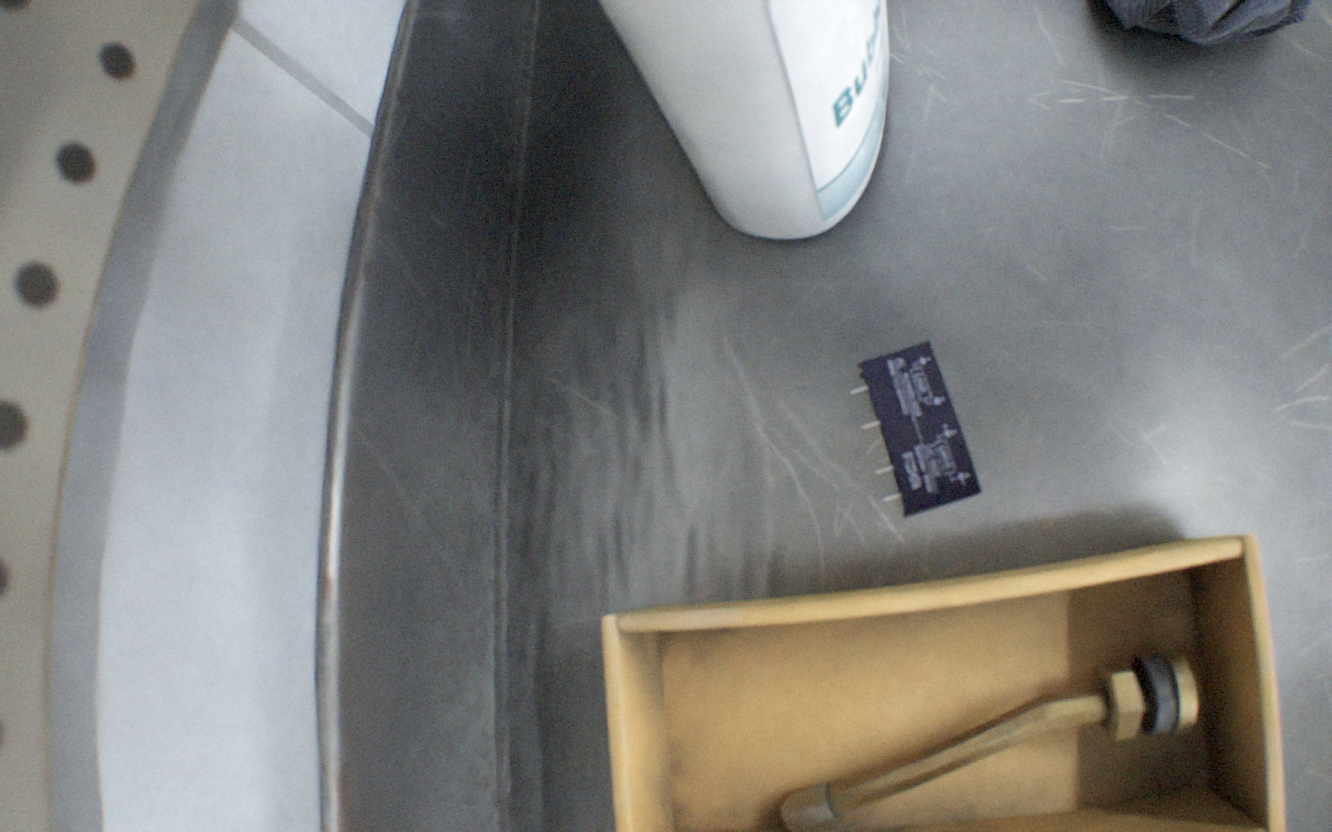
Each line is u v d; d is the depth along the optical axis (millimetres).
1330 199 136
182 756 120
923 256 178
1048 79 176
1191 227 151
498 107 230
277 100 170
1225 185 150
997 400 162
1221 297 145
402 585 158
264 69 168
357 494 148
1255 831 89
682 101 133
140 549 121
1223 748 109
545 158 236
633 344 204
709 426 189
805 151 146
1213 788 112
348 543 143
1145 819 110
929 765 132
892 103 193
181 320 138
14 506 79
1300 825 105
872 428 172
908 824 139
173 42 111
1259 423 134
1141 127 162
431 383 181
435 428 180
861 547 166
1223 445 137
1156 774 121
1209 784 114
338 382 150
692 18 106
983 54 186
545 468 204
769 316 190
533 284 223
